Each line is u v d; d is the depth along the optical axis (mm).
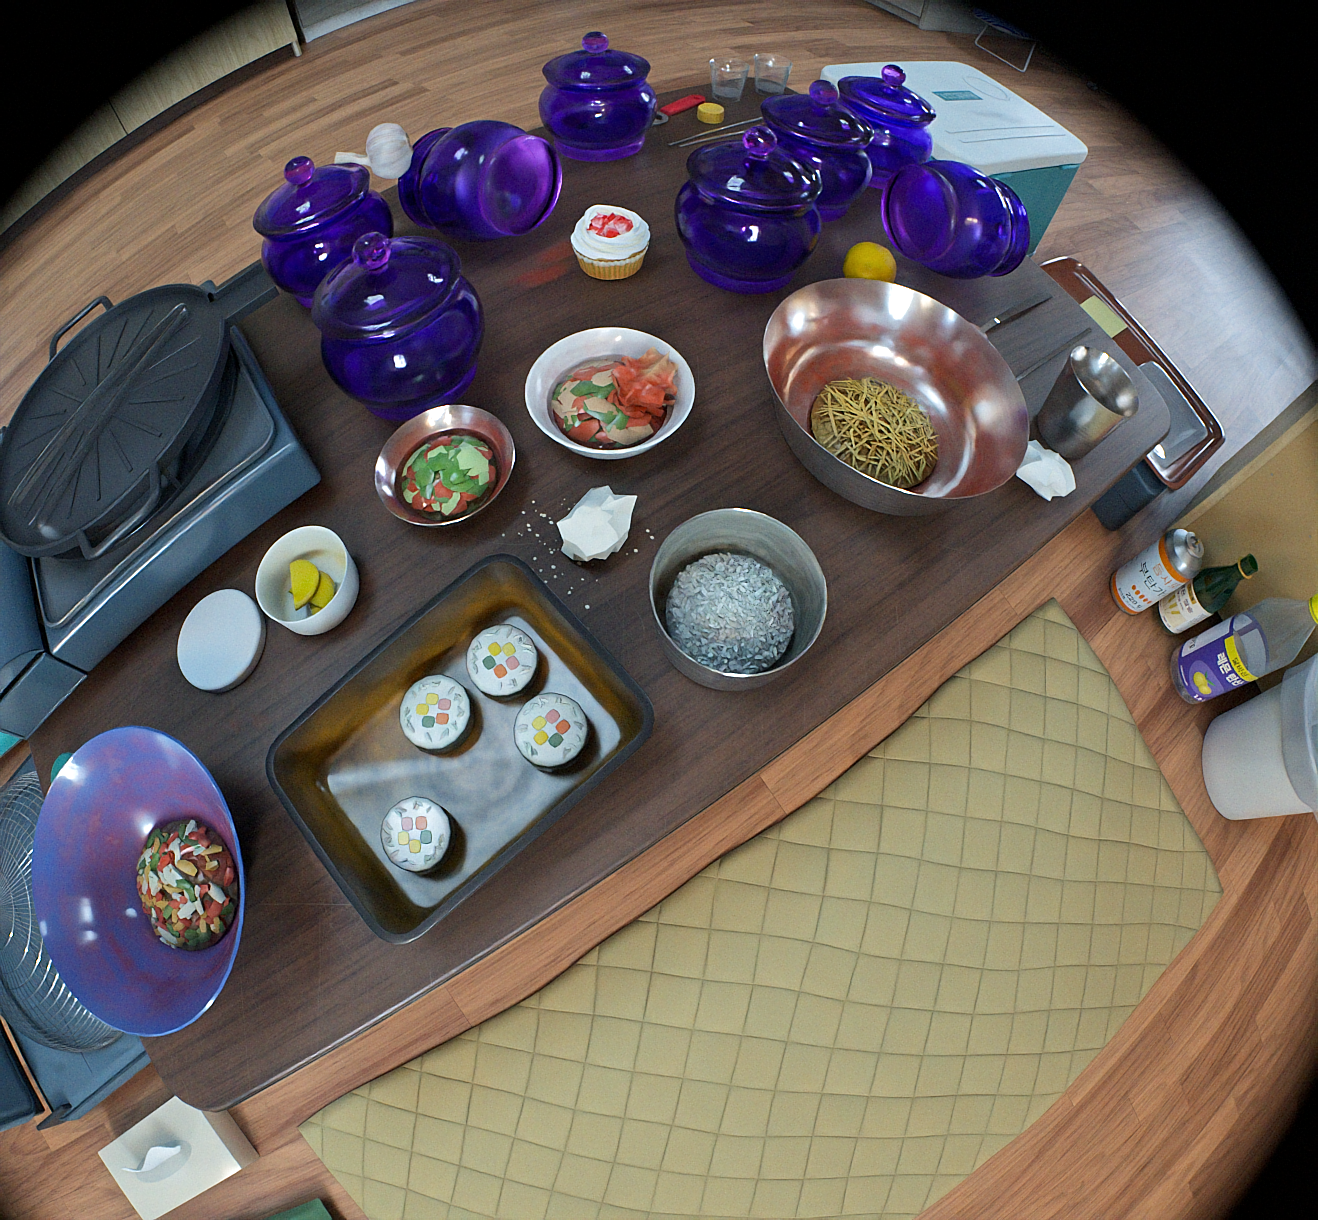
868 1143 661
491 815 431
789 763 767
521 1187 659
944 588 461
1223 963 681
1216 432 731
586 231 490
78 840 378
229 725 448
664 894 738
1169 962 687
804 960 714
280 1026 401
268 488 440
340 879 370
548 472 485
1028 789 749
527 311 524
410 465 469
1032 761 756
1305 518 529
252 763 442
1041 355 516
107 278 1031
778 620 436
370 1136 673
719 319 518
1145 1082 652
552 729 420
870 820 747
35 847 347
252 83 1253
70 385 400
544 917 421
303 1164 665
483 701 447
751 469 483
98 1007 328
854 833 744
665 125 600
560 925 732
